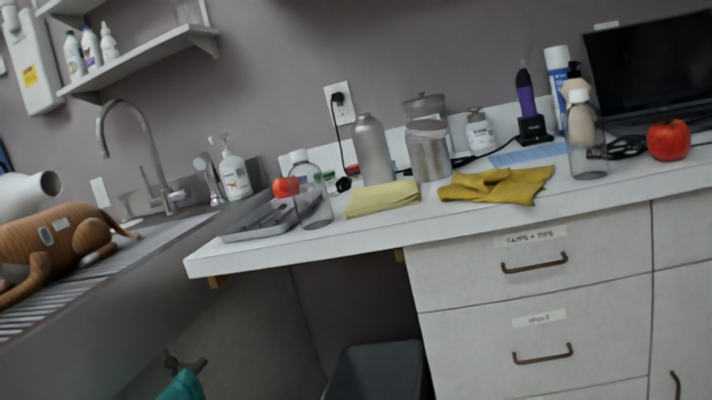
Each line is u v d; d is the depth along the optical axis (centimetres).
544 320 63.6
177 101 126.4
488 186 60.8
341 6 107.3
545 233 59.9
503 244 61.9
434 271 65.7
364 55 109.8
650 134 54.9
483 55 102.6
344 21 108.3
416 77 108.3
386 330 131.9
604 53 87.6
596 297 60.6
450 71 105.8
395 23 105.5
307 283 133.6
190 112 126.4
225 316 96.2
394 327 130.9
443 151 83.1
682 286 56.5
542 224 59.7
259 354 106.5
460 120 107.1
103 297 61.5
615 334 61.4
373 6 105.4
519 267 59.2
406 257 66.2
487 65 103.1
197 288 85.7
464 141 108.4
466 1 99.6
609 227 57.2
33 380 46.4
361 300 130.8
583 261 59.6
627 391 63.6
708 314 56.5
